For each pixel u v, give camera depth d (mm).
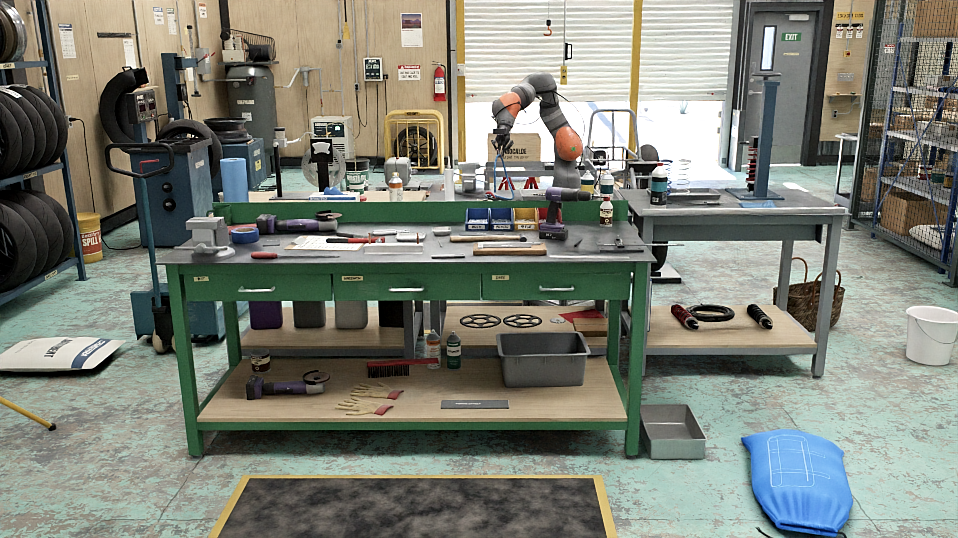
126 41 7807
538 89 4666
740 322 4475
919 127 6696
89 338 4559
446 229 3621
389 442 3592
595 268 3189
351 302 4377
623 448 3522
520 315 4612
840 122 10785
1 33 5020
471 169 4514
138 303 4651
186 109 9340
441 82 10574
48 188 6422
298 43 10606
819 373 4192
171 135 7281
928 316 4525
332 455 3484
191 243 3471
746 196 4314
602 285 3217
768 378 4225
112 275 6176
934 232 6273
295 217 3843
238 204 3829
